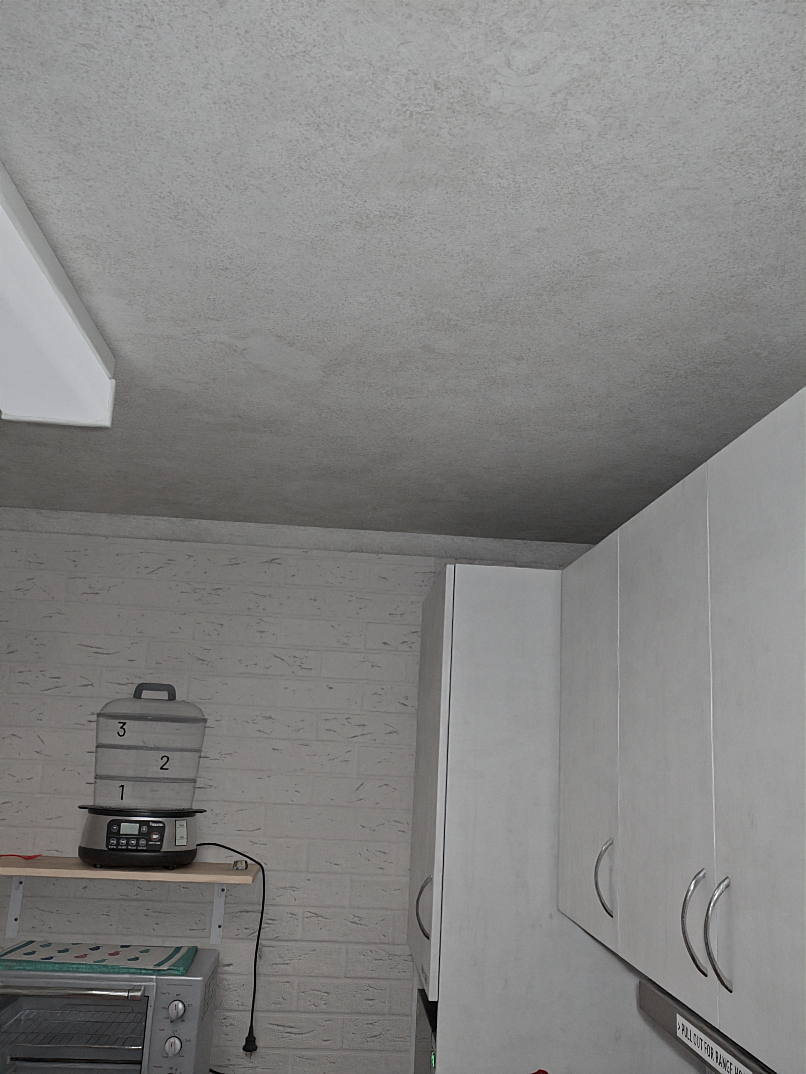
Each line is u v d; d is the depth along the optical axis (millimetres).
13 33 834
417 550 2723
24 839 2495
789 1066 970
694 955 1192
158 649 2625
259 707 2617
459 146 958
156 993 2138
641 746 1497
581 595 1936
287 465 2094
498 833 2001
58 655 2602
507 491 2216
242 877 2292
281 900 2514
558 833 2003
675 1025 1257
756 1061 1049
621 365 1473
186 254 1199
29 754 2542
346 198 1059
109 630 2627
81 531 2663
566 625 2049
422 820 2291
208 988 2261
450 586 2107
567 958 1959
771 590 1077
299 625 2671
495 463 2005
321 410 1737
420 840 2309
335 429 1838
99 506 2561
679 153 952
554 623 2106
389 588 2713
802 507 1016
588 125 917
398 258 1183
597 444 1851
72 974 2135
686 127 913
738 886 1115
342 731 2618
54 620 2621
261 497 2382
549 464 1994
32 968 2143
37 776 2532
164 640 2635
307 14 795
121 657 2614
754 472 1142
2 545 2653
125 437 1952
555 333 1372
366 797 2586
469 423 1767
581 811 1831
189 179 1038
